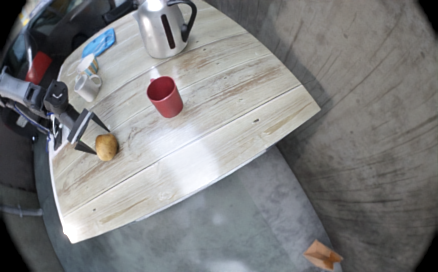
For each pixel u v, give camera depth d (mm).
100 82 482
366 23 199
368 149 404
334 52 379
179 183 369
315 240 925
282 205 1049
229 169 384
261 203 1057
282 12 464
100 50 561
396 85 204
